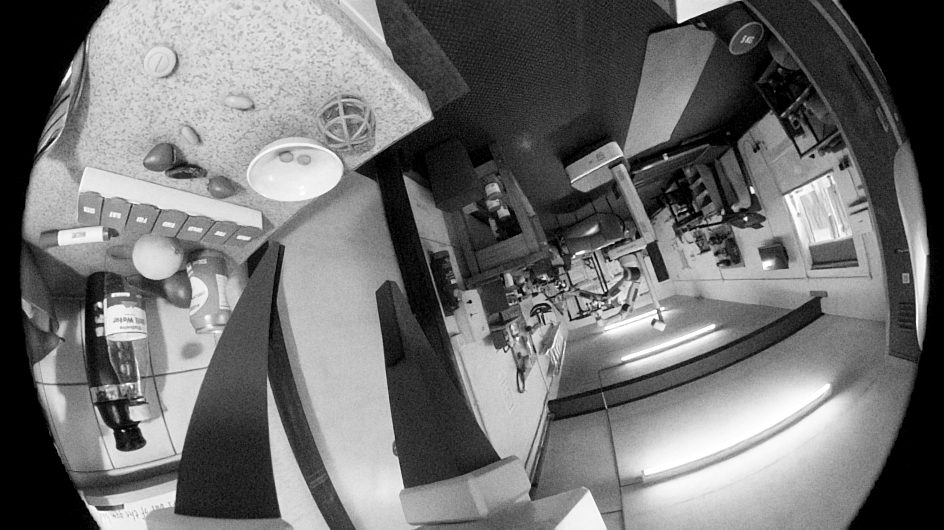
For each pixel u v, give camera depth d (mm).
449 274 1442
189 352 361
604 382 3142
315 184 245
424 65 1014
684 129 2235
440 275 1453
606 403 2499
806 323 1653
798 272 1928
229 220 227
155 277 187
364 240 1189
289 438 487
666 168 2942
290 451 481
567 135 1955
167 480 188
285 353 571
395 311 92
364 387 894
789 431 833
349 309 970
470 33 912
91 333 133
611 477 1434
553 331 4583
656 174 3086
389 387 83
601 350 4599
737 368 1880
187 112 115
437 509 56
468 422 73
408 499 63
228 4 69
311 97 166
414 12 749
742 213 2225
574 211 4327
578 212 4471
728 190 2881
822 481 343
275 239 759
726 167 2831
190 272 264
